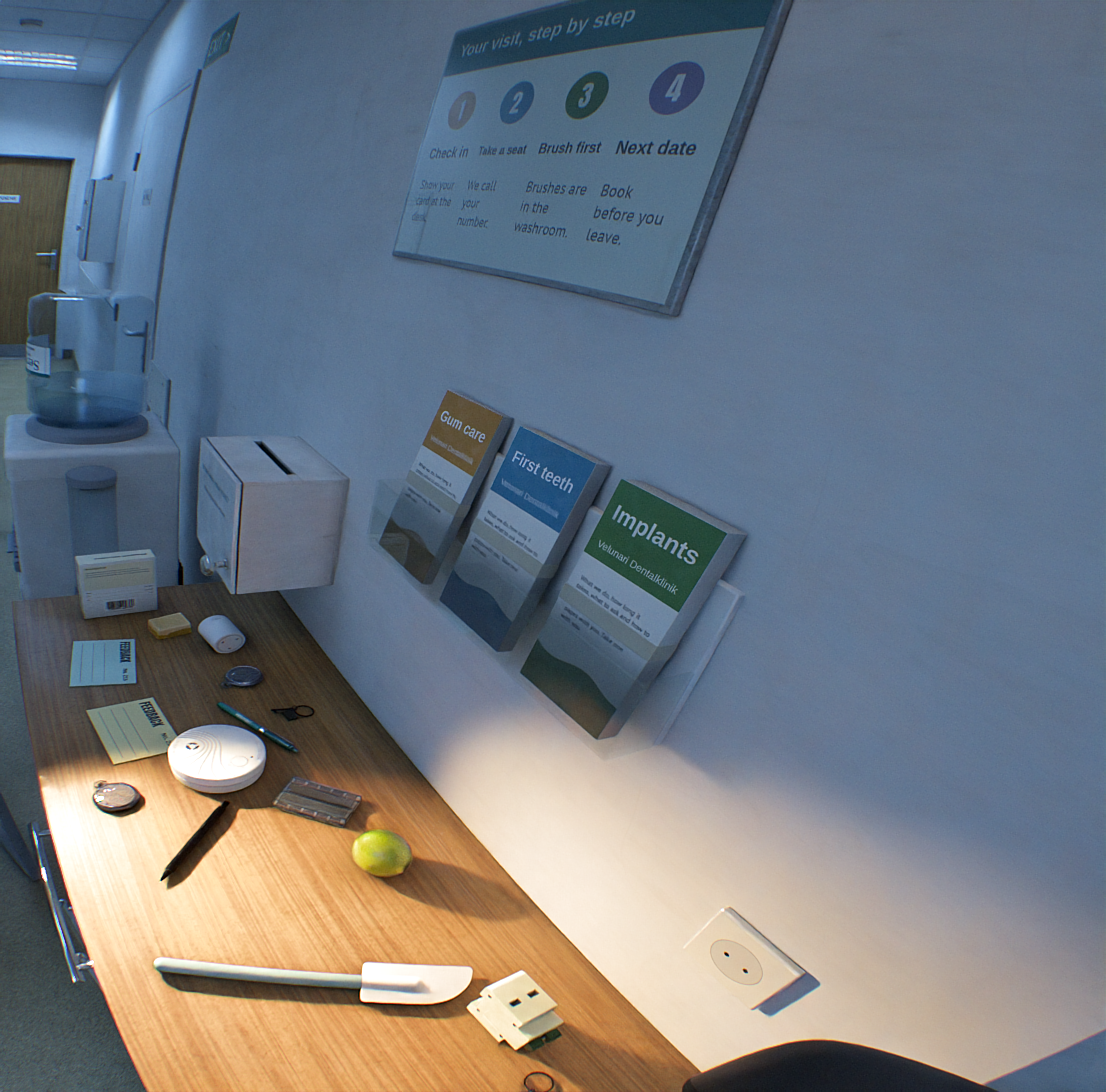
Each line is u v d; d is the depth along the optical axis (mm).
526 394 606
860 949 411
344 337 883
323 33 879
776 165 382
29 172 4238
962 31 271
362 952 615
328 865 709
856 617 399
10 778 1490
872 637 392
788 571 431
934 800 369
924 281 333
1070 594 305
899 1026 386
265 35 1103
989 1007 338
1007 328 306
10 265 4627
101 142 3869
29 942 1114
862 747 404
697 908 527
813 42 337
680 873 538
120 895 607
